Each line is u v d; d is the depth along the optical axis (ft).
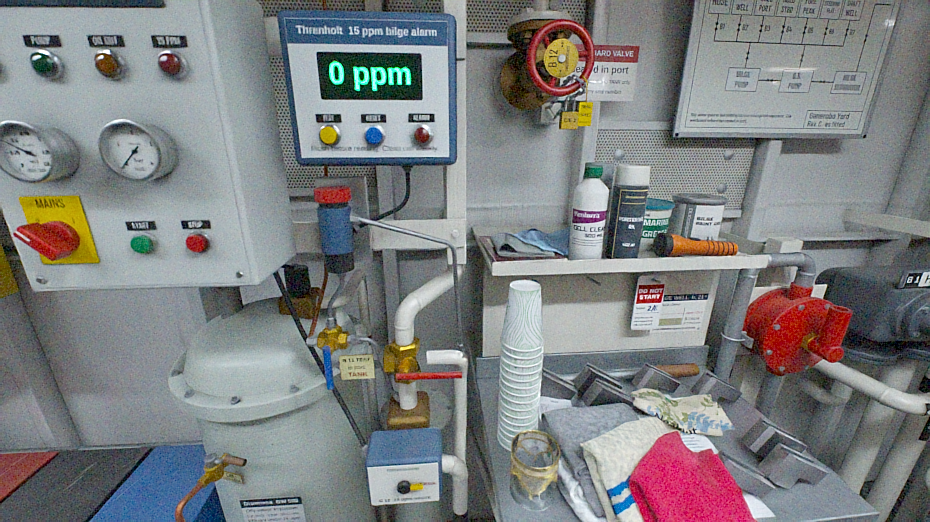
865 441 3.549
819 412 4.594
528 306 1.994
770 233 3.795
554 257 2.449
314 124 1.594
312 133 1.604
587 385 2.752
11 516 2.833
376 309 3.717
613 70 2.980
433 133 1.647
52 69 1.221
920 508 3.930
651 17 3.092
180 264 1.492
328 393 2.259
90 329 3.528
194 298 3.285
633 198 2.283
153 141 1.243
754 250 3.256
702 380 2.677
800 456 2.064
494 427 2.478
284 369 2.153
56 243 1.349
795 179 3.663
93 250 1.437
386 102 1.591
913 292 2.745
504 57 3.095
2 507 2.902
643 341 3.031
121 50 1.245
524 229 3.394
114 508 2.917
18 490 3.051
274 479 2.290
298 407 2.137
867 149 3.629
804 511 1.892
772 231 3.824
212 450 2.272
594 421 2.250
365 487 2.923
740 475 1.920
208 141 1.359
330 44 1.504
